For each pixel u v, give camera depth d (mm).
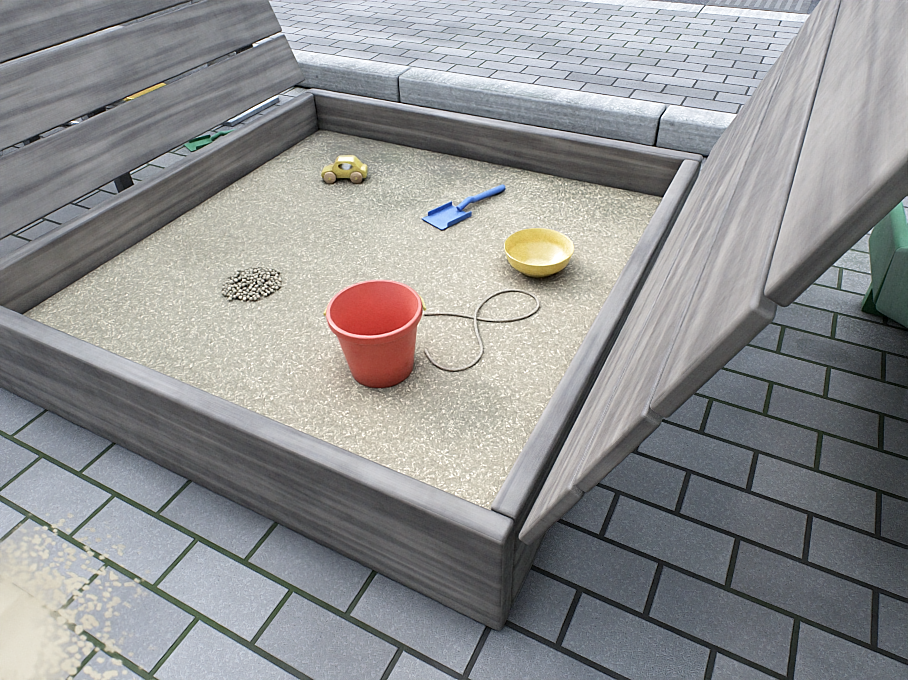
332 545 1053
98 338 1303
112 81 1549
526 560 974
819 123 613
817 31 1051
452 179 1780
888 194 376
